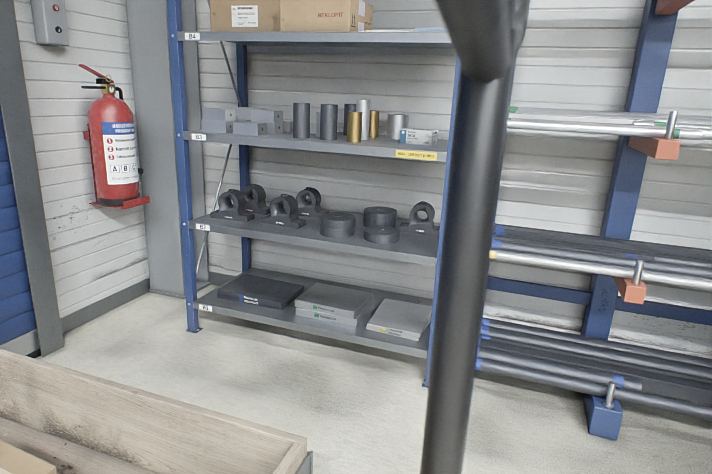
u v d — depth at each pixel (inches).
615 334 74.26
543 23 66.86
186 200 72.75
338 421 59.19
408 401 63.64
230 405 61.29
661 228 68.41
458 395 13.31
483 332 71.03
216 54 85.03
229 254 95.25
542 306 76.96
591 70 66.36
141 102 83.08
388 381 67.88
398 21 73.27
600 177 69.45
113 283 85.22
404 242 67.52
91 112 72.50
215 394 63.35
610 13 63.96
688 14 61.20
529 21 67.38
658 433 59.53
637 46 62.96
